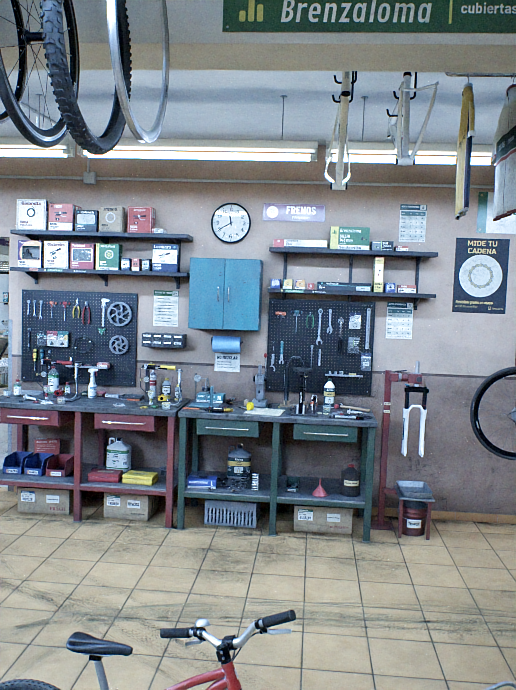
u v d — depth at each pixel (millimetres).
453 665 3130
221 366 5325
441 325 5147
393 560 4387
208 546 4518
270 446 5340
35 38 2002
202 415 4726
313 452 5311
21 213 5184
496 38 2362
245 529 4875
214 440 5378
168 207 5275
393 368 5205
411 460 5244
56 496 5035
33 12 2507
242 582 3968
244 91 3843
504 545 4727
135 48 2534
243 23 2434
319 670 3052
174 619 3485
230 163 5205
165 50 2250
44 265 5199
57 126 2181
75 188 5332
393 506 5284
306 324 5207
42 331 5370
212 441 5380
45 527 4757
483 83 3540
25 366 5459
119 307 5350
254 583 3961
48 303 5382
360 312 5177
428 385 5189
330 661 3131
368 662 3134
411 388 4823
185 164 5237
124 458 5203
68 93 1776
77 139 1916
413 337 5173
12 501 5307
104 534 4667
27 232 5147
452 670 3087
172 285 5317
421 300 5147
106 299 5349
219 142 3906
